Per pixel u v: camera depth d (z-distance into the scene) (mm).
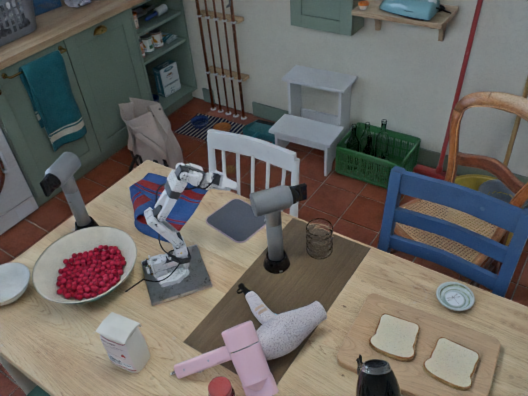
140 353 1240
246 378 1147
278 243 1423
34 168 2845
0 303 1406
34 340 1366
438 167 2792
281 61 3232
